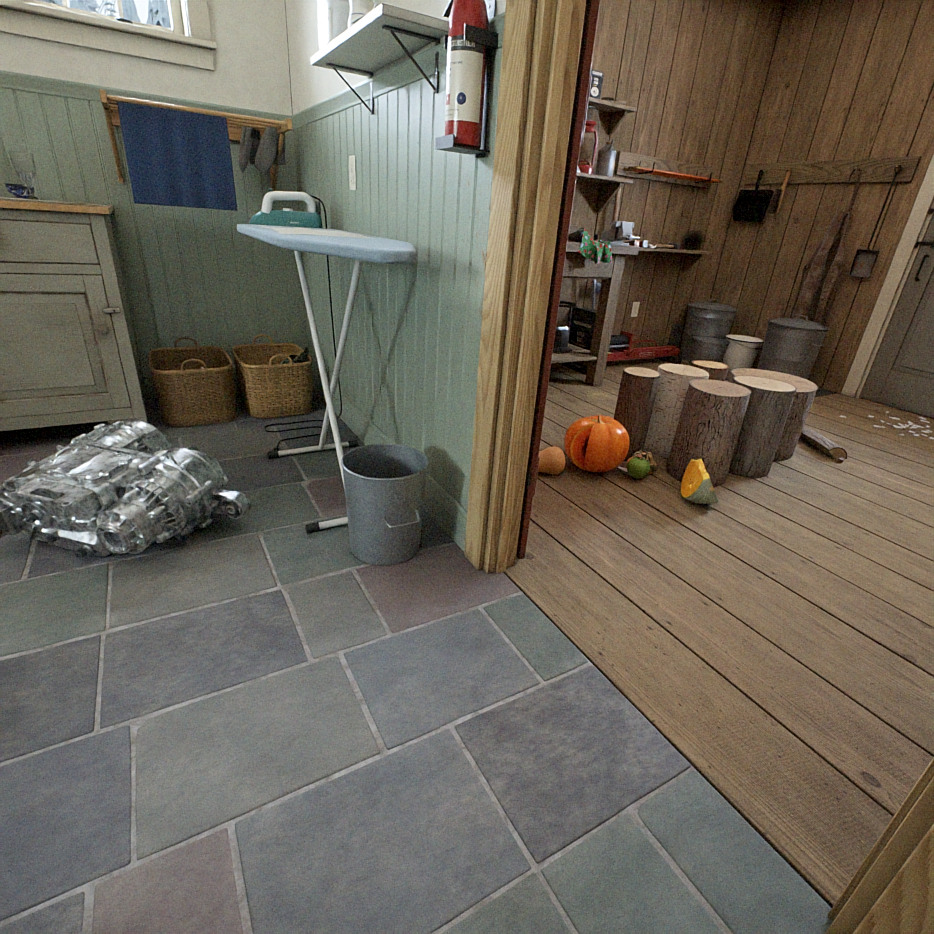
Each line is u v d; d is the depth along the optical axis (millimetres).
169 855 843
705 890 852
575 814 947
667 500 2094
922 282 3325
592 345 3474
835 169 3616
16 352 1956
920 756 1108
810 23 3622
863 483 2386
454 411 1588
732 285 4410
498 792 975
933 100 3141
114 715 1062
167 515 1503
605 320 3350
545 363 1367
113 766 967
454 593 1483
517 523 1549
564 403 3152
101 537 1428
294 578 1494
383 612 1392
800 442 2823
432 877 842
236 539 1644
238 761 993
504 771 1013
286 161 2626
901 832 688
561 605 1468
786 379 2609
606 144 3352
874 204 3474
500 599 1477
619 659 1299
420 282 1646
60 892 789
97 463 1489
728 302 4465
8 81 2056
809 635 1429
